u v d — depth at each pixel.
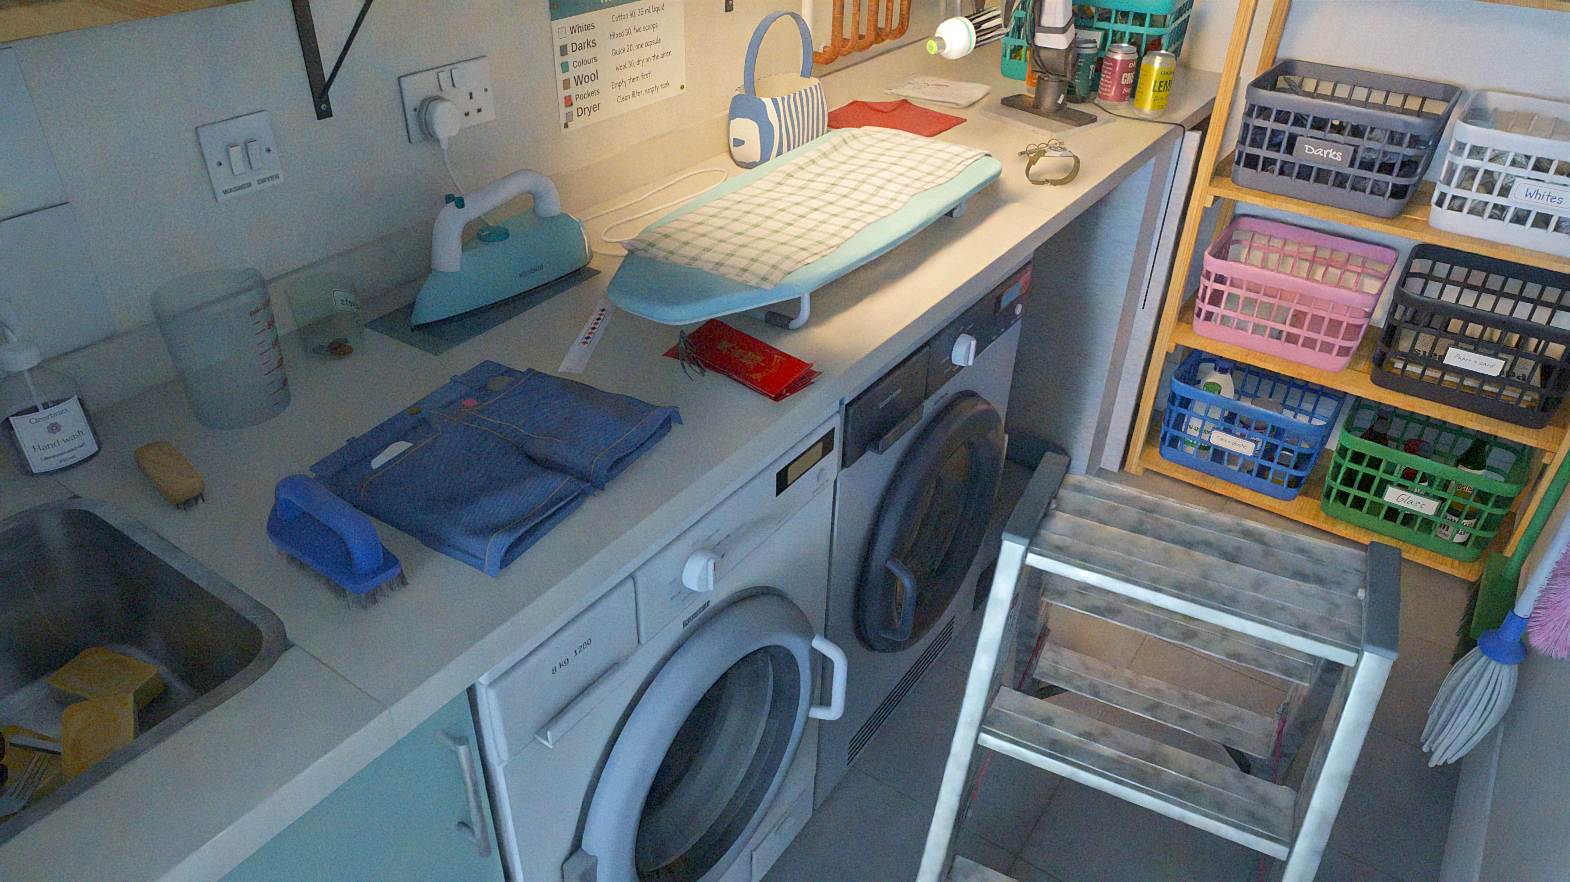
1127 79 2.197
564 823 1.147
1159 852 1.794
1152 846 1.803
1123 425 2.657
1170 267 2.811
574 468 1.078
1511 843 1.500
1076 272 2.406
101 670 1.036
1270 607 1.183
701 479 1.094
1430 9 2.242
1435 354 2.312
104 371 1.155
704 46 1.821
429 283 1.321
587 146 1.670
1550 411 2.207
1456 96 2.170
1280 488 2.549
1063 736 1.310
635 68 1.697
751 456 1.164
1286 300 2.554
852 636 1.682
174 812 0.741
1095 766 1.273
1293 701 1.507
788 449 1.290
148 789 0.757
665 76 1.762
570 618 1.024
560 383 1.183
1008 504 2.508
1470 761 1.899
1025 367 2.595
